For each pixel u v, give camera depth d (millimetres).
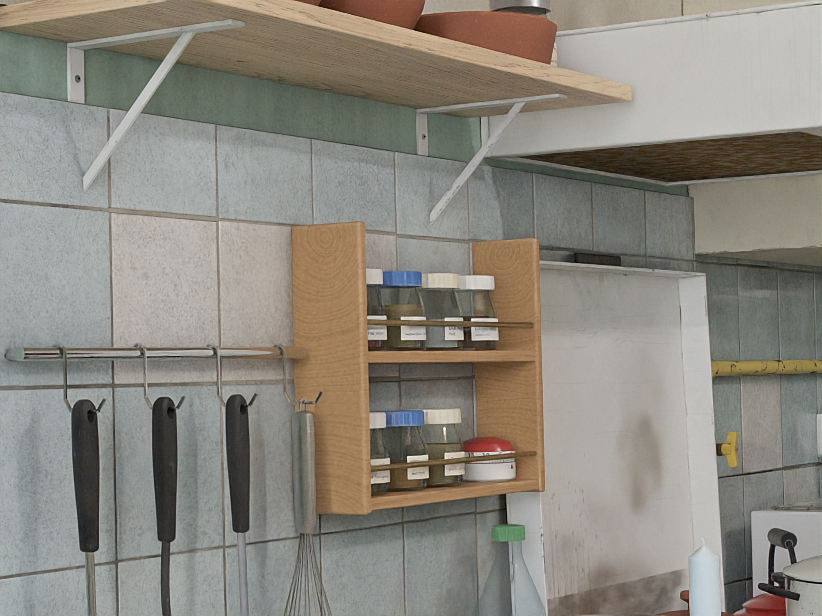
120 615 1707
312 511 1853
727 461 2818
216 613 1819
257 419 1883
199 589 1799
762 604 2439
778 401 2988
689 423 2671
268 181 1912
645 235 2620
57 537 1643
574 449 2397
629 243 2576
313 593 1844
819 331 3144
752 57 2102
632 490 2522
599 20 2551
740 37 2109
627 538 2501
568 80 2019
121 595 1709
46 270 1644
